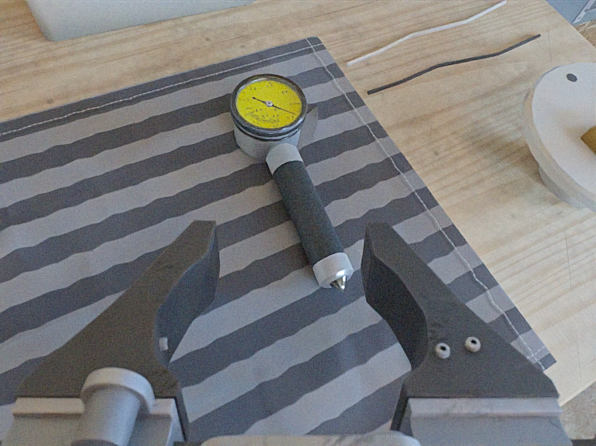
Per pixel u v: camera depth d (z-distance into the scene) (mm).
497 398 118
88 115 263
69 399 114
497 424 115
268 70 296
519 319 234
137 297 143
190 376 203
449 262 245
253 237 238
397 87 303
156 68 287
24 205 233
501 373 124
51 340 203
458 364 126
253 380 205
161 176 249
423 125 290
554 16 359
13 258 219
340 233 245
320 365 212
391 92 300
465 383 121
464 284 240
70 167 246
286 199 236
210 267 166
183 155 257
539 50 338
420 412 115
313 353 214
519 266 250
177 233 235
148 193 244
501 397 119
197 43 301
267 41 309
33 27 292
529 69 326
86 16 279
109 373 106
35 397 114
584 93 257
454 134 289
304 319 221
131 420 104
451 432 113
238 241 236
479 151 285
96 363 122
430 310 142
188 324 165
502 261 250
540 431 113
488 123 297
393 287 160
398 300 158
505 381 122
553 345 231
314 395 206
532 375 123
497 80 317
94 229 231
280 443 95
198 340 211
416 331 148
